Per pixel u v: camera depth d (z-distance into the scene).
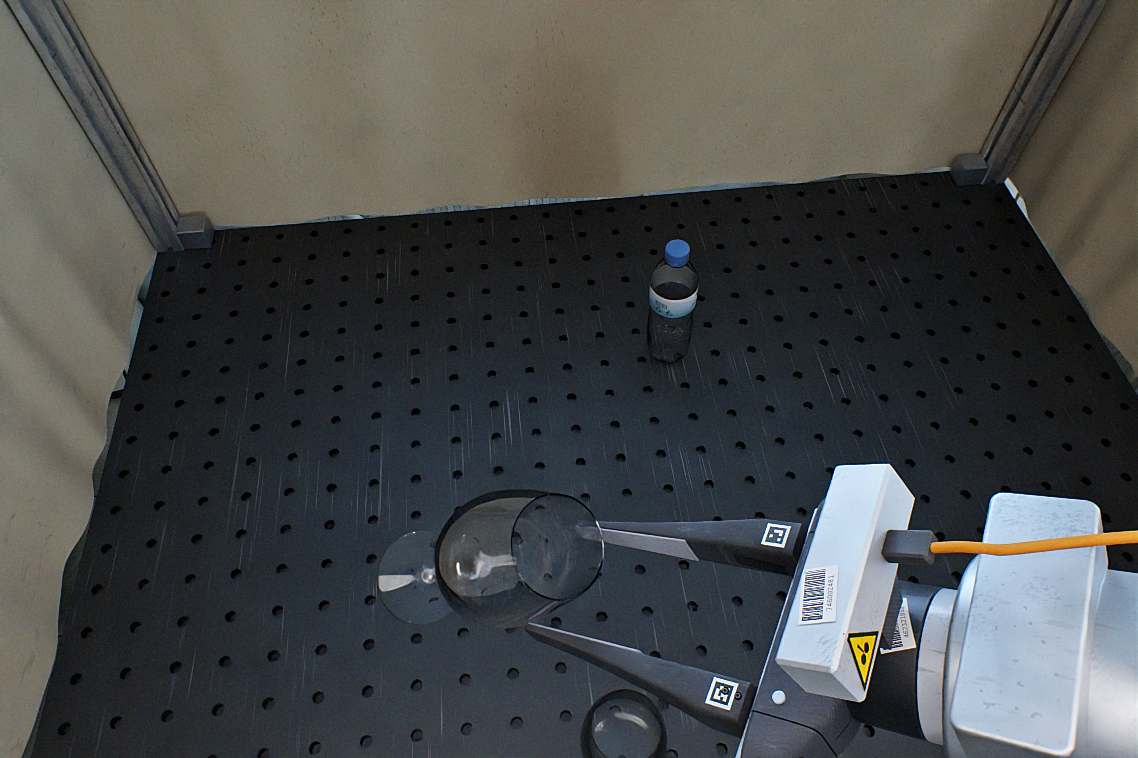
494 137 1.194
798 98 1.204
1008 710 0.263
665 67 1.133
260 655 0.889
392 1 1.014
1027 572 0.290
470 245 1.249
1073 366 1.116
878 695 0.332
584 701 0.861
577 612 0.917
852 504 0.324
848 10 1.091
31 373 0.905
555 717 0.852
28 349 0.901
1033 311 1.173
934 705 0.318
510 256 1.236
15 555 0.857
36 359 0.914
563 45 1.089
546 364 1.118
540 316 1.167
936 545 0.300
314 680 0.874
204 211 1.248
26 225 0.915
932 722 0.321
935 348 1.134
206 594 0.929
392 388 1.094
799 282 1.206
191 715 0.854
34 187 0.950
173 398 1.085
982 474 1.019
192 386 1.096
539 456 1.034
